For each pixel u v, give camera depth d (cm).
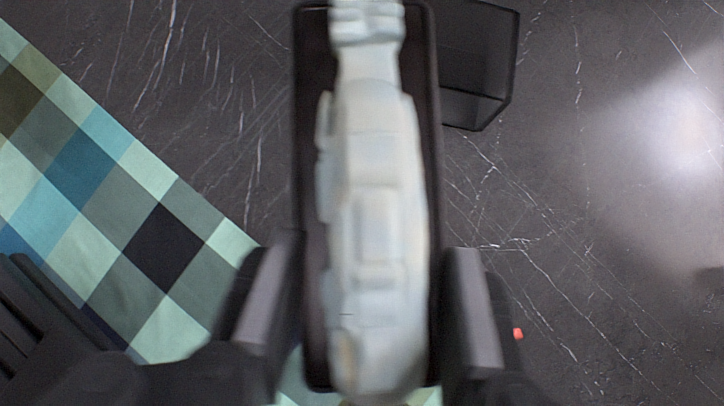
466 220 34.6
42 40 35.4
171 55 35.5
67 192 33.9
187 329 33.0
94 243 33.5
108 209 33.9
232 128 34.9
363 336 8.6
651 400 33.3
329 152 9.5
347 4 8.9
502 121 35.6
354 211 8.6
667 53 37.1
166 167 34.4
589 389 33.3
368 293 8.6
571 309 34.0
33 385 27.6
